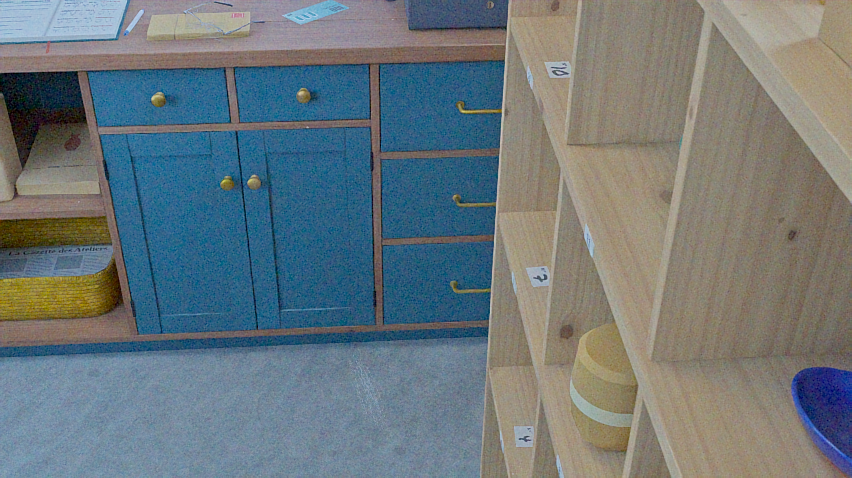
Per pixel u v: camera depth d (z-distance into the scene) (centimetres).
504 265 184.2
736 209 83.6
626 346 96.6
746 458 83.4
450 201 250.5
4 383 265.2
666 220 111.6
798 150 80.8
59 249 293.6
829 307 90.6
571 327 141.8
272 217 250.1
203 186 243.6
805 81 59.2
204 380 266.7
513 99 165.0
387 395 262.7
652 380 90.8
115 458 244.4
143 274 256.2
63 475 240.0
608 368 123.5
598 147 124.4
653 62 119.2
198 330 267.9
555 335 142.4
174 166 239.9
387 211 250.8
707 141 79.7
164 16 232.3
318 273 261.0
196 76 226.4
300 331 270.6
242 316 266.3
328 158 241.7
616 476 128.7
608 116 122.9
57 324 270.8
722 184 82.1
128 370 269.6
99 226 296.0
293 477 240.0
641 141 125.3
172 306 263.6
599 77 119.8
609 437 127.8
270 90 229.7
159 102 226.1
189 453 245.9
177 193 244.2
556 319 140.7
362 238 254.9
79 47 221.5
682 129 124.7
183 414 256.6
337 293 265.1
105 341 267.7
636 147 124.5
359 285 263.3
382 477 240.2
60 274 284.0
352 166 242.7
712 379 91.0
